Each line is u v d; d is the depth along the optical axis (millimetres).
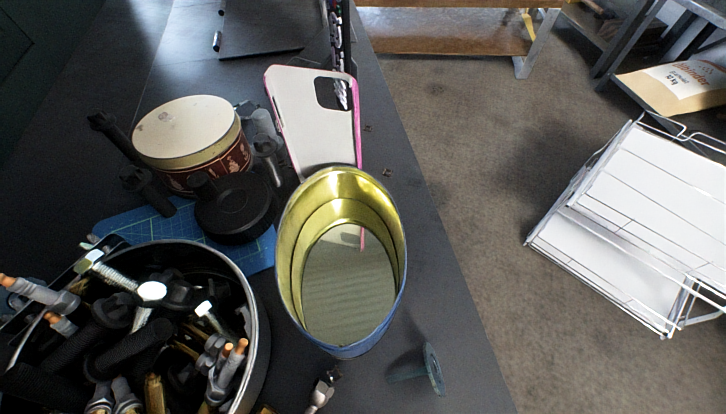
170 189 340
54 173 375
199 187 280
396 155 372
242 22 559
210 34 553
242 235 286
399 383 238
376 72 469
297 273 287
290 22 553
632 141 1126
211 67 493
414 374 229
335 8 294
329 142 287
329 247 300
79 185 363
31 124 429
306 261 293
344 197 332
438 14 2024
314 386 227
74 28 545
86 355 207
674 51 1774
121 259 234
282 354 253
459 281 282
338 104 416
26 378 181
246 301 272
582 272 1141
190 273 281
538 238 1225
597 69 1803
